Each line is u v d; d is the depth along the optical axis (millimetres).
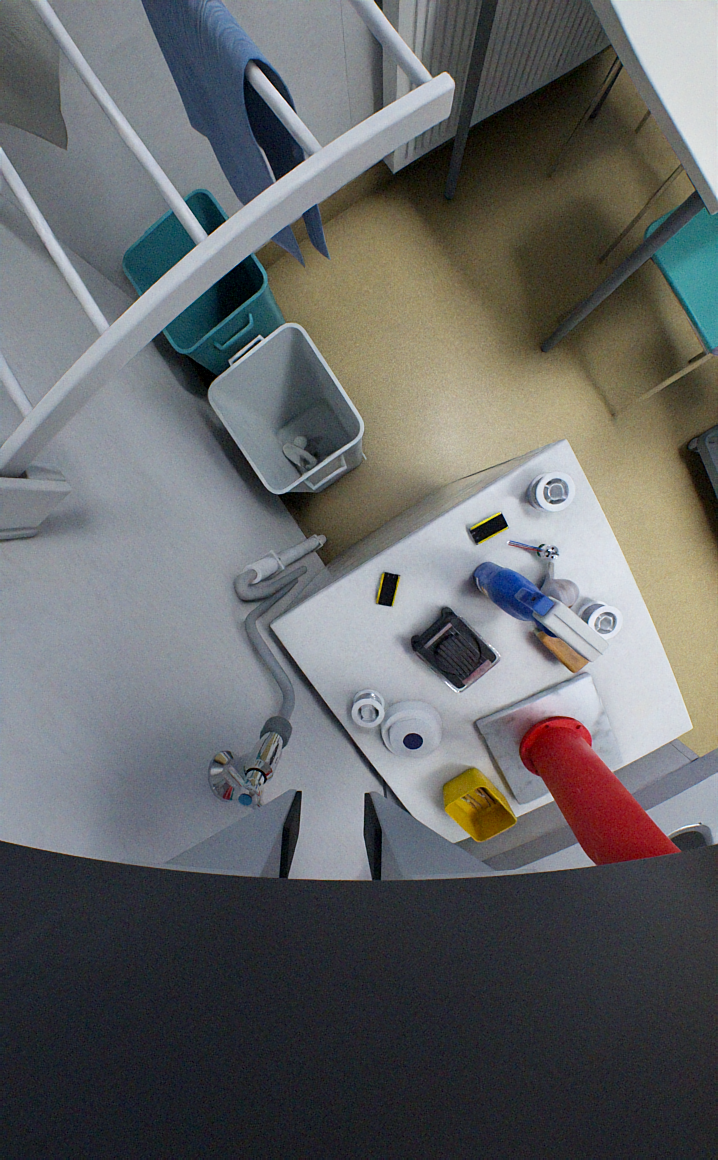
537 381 1152
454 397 1190
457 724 535
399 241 1087
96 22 396
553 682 506
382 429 1236
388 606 498
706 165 404
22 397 209
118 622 330
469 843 619
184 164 676
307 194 171
